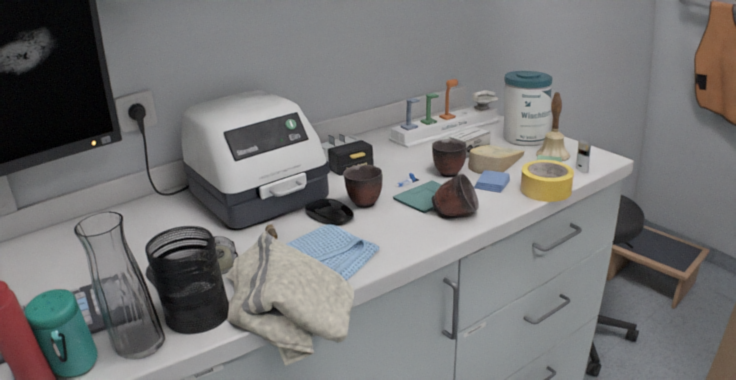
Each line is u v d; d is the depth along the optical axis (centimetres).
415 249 94.6
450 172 118.8
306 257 85.5
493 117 151.9
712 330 188.9
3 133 90.0
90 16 92.4
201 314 75.7
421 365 106.1
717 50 191.6
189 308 74.7
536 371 136.5
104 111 100.5
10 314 58.2
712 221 224.6
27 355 60.8
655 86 230.9
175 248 80.7
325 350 89.7
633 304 210.3
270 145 103.2
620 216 166.8
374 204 110.8
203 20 116.0
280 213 107.0
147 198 119.7
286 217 107.9
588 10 189.9
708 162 218.9
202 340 75.2
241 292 80.9
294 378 87.9
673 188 238.5
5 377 66.8
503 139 139.6
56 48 90.8
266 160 102.6
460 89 164.0
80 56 94.0
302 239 95.5
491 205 107.5
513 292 115.6
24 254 98.9
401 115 154.7
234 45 122.3
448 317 105.4
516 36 172.6
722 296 206.9
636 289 219.1
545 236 115.2
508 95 132.6
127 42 108.1
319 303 78.9
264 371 83.8
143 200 118.8
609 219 130.3
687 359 177.1
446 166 117.7
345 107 145.5
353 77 143.6
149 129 117.8
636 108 232.4
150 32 110.2
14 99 89.2
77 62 94.1
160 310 81.9
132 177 117.4
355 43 140.3
